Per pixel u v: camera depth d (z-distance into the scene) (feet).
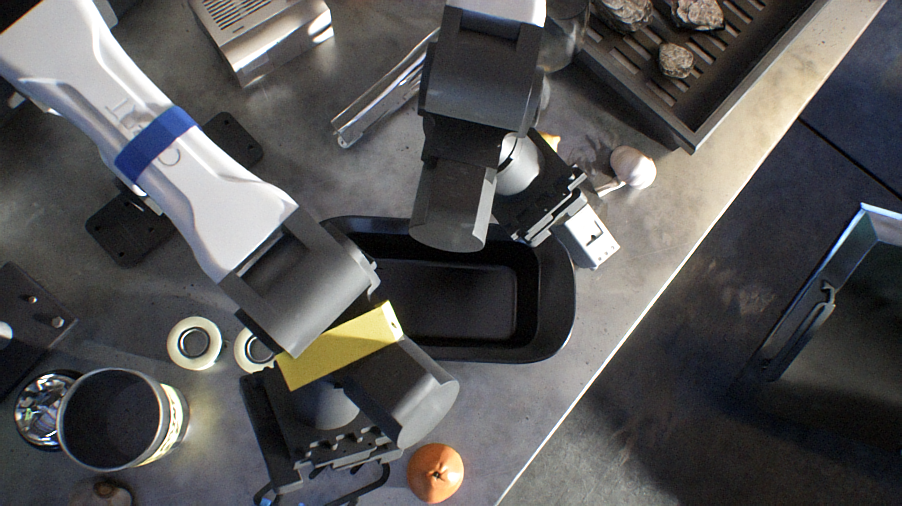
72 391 2.387
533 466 5.559
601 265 2.986
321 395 1.844
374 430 1.984
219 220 1.495
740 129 3.156
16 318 2.731
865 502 5.696
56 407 2.580
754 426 5.750
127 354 2.773
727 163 3.120
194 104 2.992
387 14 3.138
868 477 5.738
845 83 6.421
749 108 3.180
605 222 3.025
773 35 3.244
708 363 5.823
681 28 3.216
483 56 1.685
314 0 2.911
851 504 5.685
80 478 2.673
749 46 3.224
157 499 2.679
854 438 5.447
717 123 2.902
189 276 2.850
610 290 2.968
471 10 1.690
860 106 6.387
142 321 2.802
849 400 5.185
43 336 2.725
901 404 5.065
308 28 2.934
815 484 5.695
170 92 2.994
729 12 3.251
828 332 4.803
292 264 1.523
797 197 6.169
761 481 5.667
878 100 6.412
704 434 5.707
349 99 3.047
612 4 3.103
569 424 5.643
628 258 3.001
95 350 2.767
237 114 2.997
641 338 5.822
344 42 3.097
